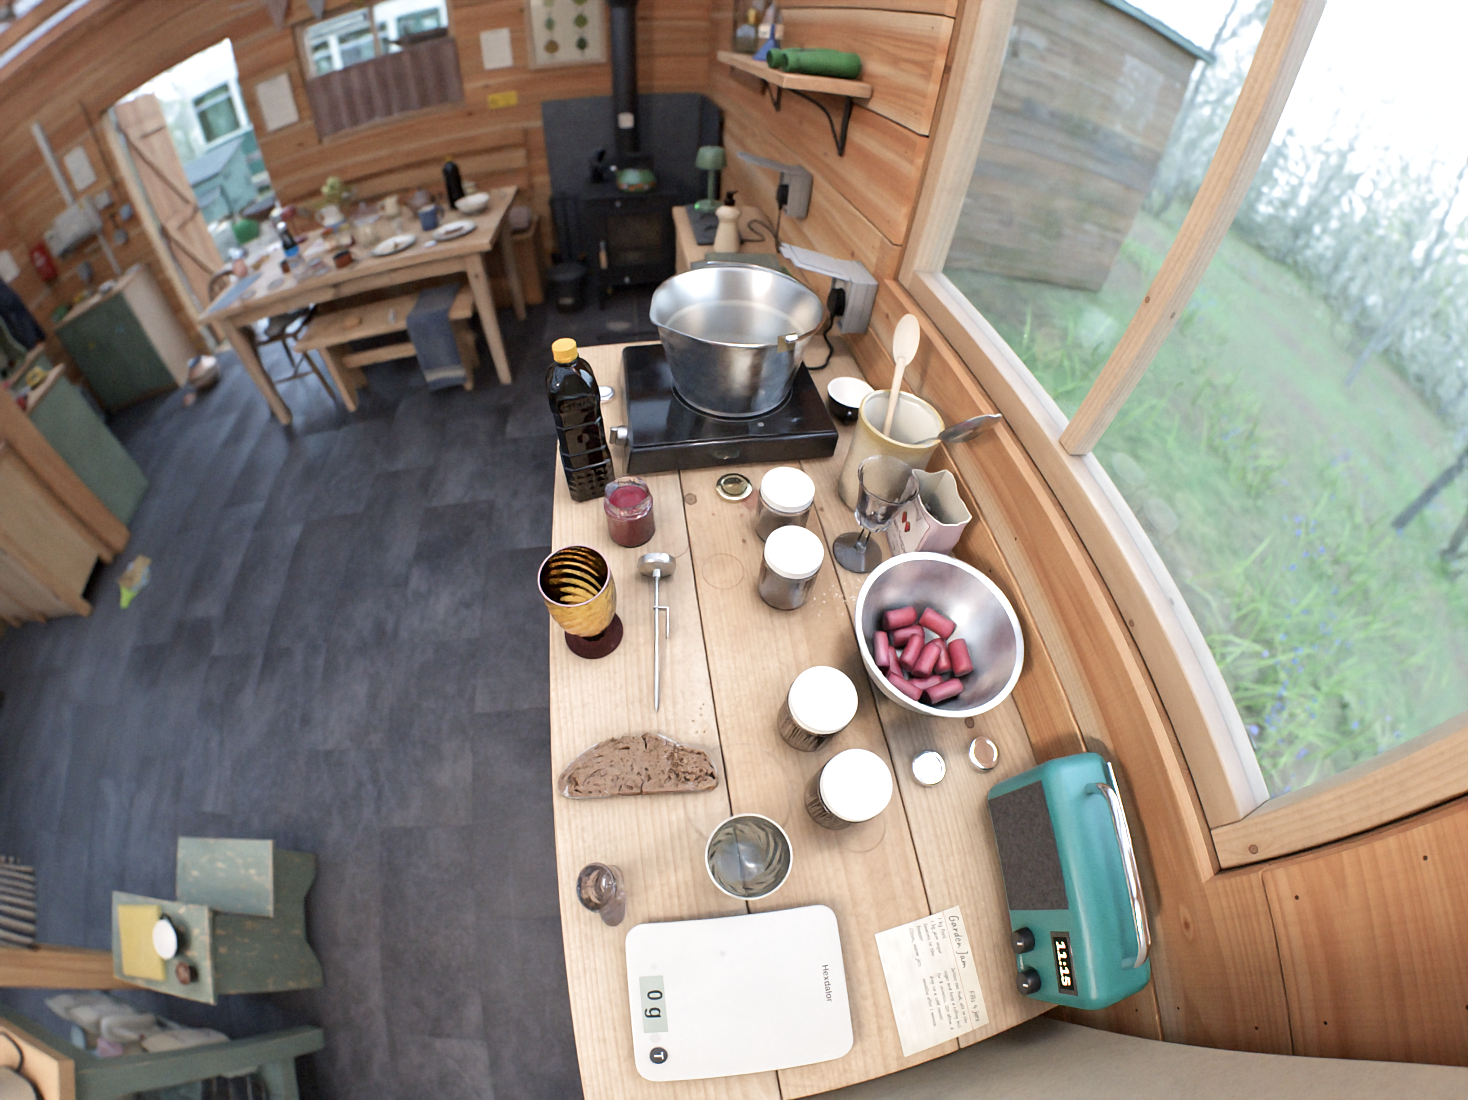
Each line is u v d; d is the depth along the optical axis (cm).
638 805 54.4
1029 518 58.4
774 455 82.0
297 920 97.0
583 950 45.2
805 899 49.4
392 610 164.0
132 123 126.7
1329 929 17.4
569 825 52.6
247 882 89.7
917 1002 42.7
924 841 52.9
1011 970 44.0
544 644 161.1
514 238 239.1
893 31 58.8
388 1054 88.1
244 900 86.9
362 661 152.5
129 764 116.7
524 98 202.2
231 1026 79.1
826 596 70.8
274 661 148.8
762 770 57.4
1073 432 53.0
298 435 213.3
